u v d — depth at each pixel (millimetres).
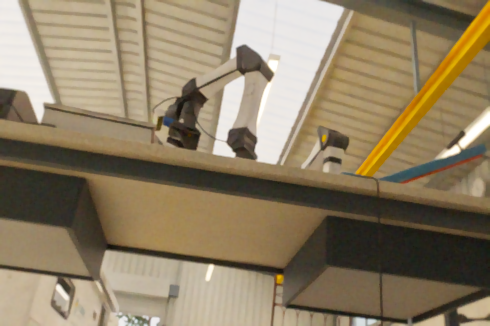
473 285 1399
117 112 8911
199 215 1540
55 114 1280
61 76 7919
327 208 1270
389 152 5281
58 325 5478
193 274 13821
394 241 1425
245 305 13627
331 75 6875
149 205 1509
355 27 6009
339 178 1262
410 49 6069
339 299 1764
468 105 6700
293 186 1271
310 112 7412
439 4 5411
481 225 1300
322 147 1810
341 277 1519
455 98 6618
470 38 3880
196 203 1457
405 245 1425
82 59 7610
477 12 5381
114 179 1366
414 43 5000
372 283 1543
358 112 7381
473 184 7568
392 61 6316
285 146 8703
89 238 1551
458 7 5385
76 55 7479
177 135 1508
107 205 1544
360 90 6945
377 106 7154
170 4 6417
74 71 7819
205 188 1238
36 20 6796
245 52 1517
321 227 1472
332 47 6361
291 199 1253
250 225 1571
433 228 1443
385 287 1567
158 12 6628
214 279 13850
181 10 6449
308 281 1532
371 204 1280
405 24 5209
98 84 8146
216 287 13734
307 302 1853
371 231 1429
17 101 1320
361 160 8494
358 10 5201
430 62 6220
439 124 7163
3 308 4355
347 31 5859
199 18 6495
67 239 1459
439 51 6023
